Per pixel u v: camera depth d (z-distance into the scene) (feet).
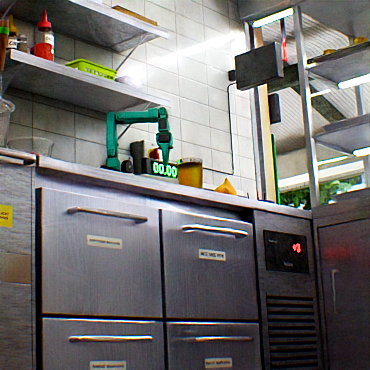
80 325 6.297
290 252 8.741
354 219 8.874
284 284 8.524
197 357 7.216
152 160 9.978
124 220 6.980
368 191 9.013
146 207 7.231
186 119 11.693
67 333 6.177
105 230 6.779
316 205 9.240
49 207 6.383
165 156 8.078
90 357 6.284
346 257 8.850
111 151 8.111
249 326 7.896
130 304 6.769
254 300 8.064
